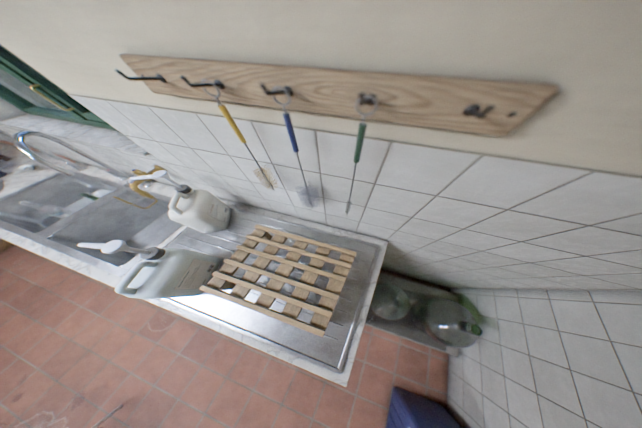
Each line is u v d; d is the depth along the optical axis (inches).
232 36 9.27
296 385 42.29
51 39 12.92
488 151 10.91
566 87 7.35
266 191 27.26
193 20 9.13
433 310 47.24
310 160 16.83
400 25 7.13
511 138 9.82
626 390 19.53
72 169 45.03
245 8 8.07
